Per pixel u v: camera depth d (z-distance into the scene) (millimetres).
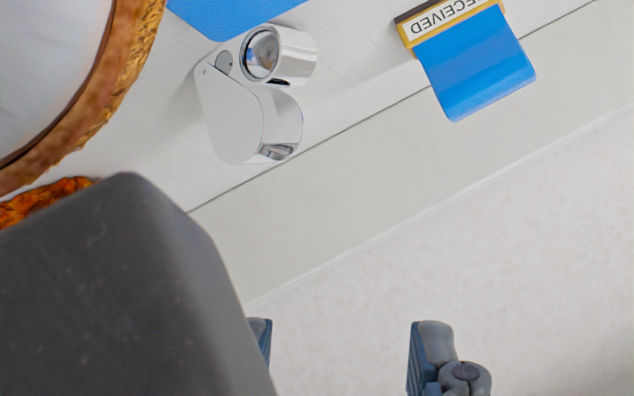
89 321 53
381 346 408
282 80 275
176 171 373
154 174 363
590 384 382
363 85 389
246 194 427
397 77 402
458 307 409
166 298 54
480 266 416
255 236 416
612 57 421
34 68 111
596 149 431
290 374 411
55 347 52
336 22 315
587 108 412
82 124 115
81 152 309
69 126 114
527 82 324
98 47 111
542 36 434
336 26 318
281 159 271
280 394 407
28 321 53
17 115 112
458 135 419
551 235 416
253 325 204
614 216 414
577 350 390
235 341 62
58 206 58
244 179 428
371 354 407
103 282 54
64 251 56
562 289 403
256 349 69
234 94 275
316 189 421
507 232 421
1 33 108
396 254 427
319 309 422
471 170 409
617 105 409
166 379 51
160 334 52
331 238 408
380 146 424
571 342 392
